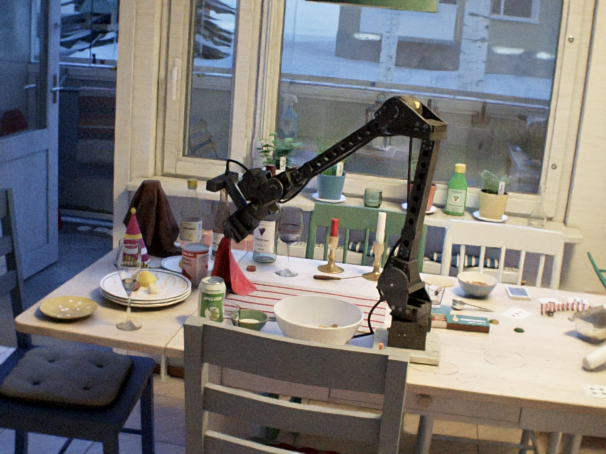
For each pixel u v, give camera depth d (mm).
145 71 3000
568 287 2928
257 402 1448
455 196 2868
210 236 3012
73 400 2064
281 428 1446
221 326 1424
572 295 2390
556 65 2792
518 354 1922
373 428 1416
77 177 5362
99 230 5246
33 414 2028
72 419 2018
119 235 3181
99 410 2068
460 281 2295
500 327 2091
